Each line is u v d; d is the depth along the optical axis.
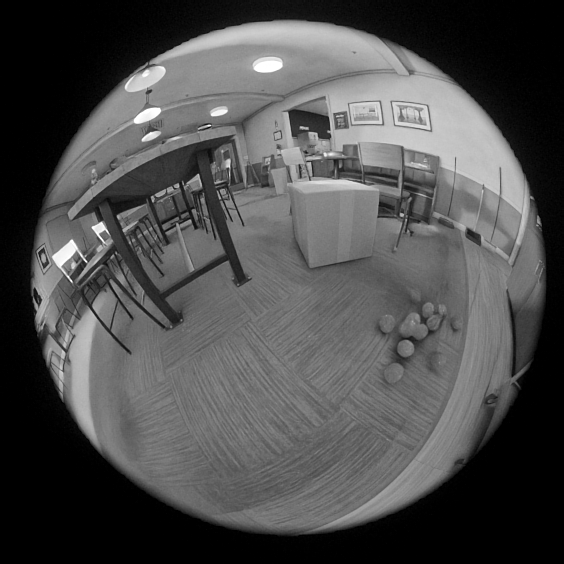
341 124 1.964
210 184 0.664
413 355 0.531
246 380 0.585
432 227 1.471
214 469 0.238
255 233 1.707
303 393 0.523
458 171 0.964
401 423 0.323
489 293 0.566
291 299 0.918
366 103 1.311
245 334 0.772
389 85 0.724
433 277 0.858
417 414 0.322
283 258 1.250
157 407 0.425
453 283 0.769
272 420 0.444
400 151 0.653
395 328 0.663
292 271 1.112
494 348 0.285
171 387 0.531
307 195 0.778
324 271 1.068
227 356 0.680
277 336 0.746
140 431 0.267
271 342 0.724
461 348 0.436
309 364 0.618
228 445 0.348
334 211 0.857
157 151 0.307
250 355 0.679
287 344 0.706
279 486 0.201
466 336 0.467
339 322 0.757
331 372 0.574
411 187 1.463
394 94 0.830
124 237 0.483
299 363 0.627
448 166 1.067
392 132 1.440
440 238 1.253
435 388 0.370
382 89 0.883
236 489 0.167
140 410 0.374
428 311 0.614
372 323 0.716
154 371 0.588
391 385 0.466
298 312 0.842
